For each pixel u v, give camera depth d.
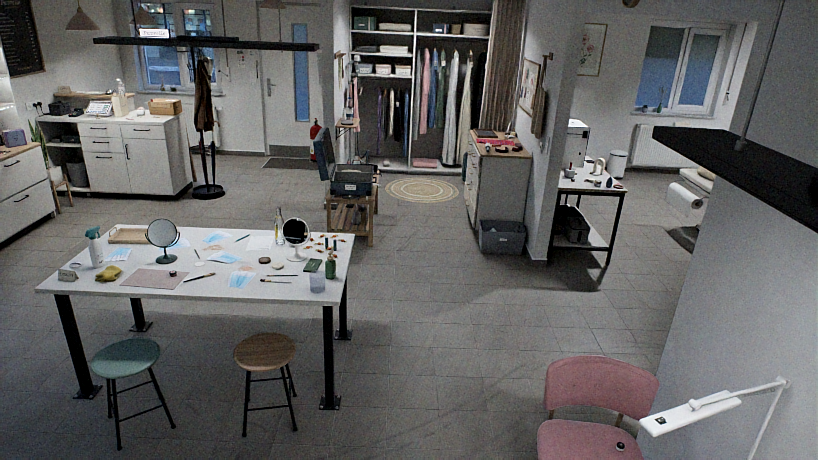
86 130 5.474
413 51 6.501
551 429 2.279
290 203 5.942
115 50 6.931
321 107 7.382
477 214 5.127
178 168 5.872
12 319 3.630
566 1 4.021
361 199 4.774
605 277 4.626
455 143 7.037
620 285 4.501
